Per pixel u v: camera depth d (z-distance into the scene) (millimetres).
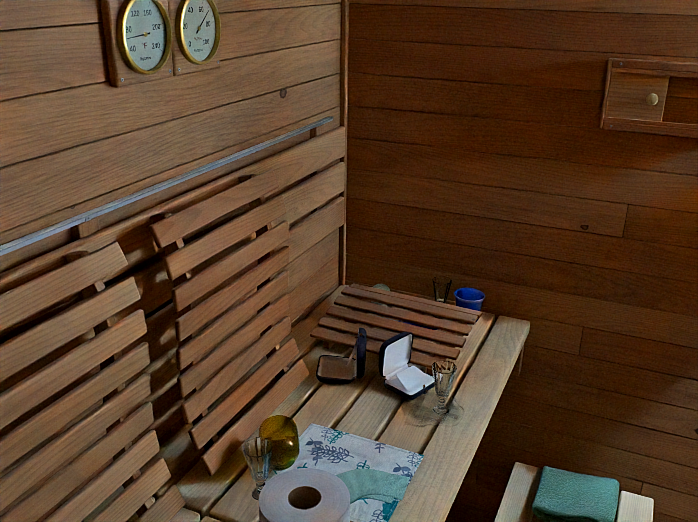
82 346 1008
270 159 1577
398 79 1875
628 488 2021
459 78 1808
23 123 993
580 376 1960
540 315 1945
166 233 1182
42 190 1045
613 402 1947
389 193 2003
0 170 972
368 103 1933
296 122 1739
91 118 1110
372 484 1316
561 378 1986
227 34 1408
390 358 1635
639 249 1774
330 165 1963
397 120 1916
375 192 2020
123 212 1215
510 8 1700
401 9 1807
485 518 2268
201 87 1359
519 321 1952
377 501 1281
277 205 1485
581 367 1950
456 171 1899
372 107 1941
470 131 1845
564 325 1927
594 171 1752
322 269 2034
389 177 1985
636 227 1758
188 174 1341
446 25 1775
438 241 1994
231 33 1420
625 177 1727
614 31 1625
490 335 1874
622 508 1946
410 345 1665
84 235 1112
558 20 1665
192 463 1381
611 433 1983
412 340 1659
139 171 1235
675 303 1785
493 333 1885
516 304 1963
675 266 1753
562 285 1889
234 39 1433
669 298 1786
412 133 1912
